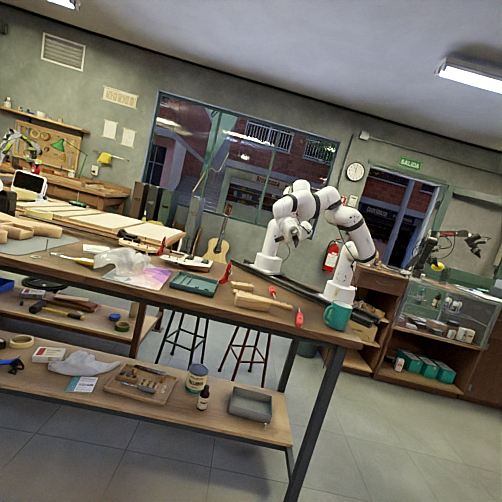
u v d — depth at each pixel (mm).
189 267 1401
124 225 1932
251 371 2241
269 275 1546
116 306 2706
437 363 2784
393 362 2811
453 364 2778
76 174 3956
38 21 3642
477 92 2706
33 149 3260
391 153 3973
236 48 3047
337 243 4176
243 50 3049
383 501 1448
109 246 1414
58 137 3872
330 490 1426
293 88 3647
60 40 3706
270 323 1025
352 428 1902
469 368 2603
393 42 2318
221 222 4099
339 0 2040
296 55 2872
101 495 1153
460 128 3531
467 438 2137
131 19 3055
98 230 1707
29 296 2072
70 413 1471
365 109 3697
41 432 1340
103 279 996
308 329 1035
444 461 1839
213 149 3986
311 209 1160
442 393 2654
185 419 1368
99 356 1651
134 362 1679
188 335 2530
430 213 4136
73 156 3893
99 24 3368
